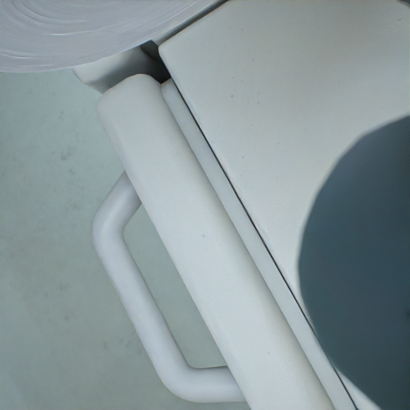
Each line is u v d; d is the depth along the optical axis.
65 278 1.297
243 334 0.547
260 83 0.565
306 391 0.533
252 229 0.567
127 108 0.590
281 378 0.537
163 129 0.582
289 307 0.553
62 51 0.264
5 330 1.314
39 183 1.330
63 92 1.338
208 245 0.561
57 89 1.341
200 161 0.583
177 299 1.244
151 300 0.605
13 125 1.355
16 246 1.327
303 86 0.557
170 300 1.247
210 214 0.565
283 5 0.568
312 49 0.558
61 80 1.341
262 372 0.541
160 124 0.583
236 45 0.573
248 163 0.561
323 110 0.551
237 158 0.563
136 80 0.594
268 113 0.561
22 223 1.329
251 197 0.557
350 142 0.544
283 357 0.539
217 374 0.580
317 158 0.548
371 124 0.542
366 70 0.547
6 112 1.362
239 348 0.547
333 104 0.550
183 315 1.238
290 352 0.540
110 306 1.271
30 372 1.294
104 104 0.597
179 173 0.574
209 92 0.575
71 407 1.268
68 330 1.285
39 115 1.344
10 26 0.237
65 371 1.278
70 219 1.307
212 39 0.579
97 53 0.277
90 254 1.291
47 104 1.343
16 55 0.253
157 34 0.285
